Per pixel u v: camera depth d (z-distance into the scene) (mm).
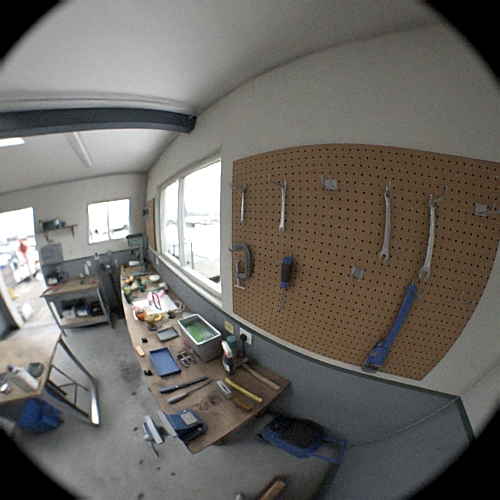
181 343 838
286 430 344
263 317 612
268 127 483
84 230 1461
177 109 701
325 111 303
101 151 844
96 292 1374
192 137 915
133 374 903
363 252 317
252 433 486
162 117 681
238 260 652
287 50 205
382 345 219
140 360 566
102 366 753
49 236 851
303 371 494
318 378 430
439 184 97
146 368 523
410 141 134
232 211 660
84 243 1484
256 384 550
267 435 380
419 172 138
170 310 1111
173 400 358
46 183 611
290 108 389
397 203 218
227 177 691
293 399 532
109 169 1430
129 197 2096
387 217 239
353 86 179
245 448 327
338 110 268
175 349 767
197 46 181
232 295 741
